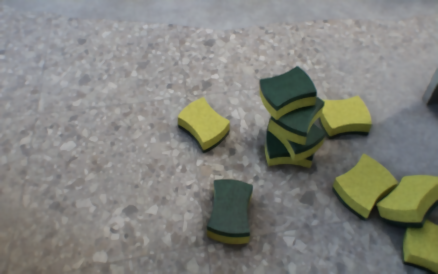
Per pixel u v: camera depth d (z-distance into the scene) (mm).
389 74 887
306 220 666
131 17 999
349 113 776
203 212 671
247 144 762
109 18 994
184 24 988
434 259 604
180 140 765
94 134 770
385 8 1035
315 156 747
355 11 1028
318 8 1036
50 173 715
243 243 638
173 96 837
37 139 761
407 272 620
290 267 617
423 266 616
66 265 615
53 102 819
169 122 792
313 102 698
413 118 809
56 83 852
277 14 1019
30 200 682
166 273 608
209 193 694
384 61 913
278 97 680
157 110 811
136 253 627
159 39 951
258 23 996
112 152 745
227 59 912
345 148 760
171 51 925
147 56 912
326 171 727
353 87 861
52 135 767
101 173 716
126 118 797
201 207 677
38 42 930
